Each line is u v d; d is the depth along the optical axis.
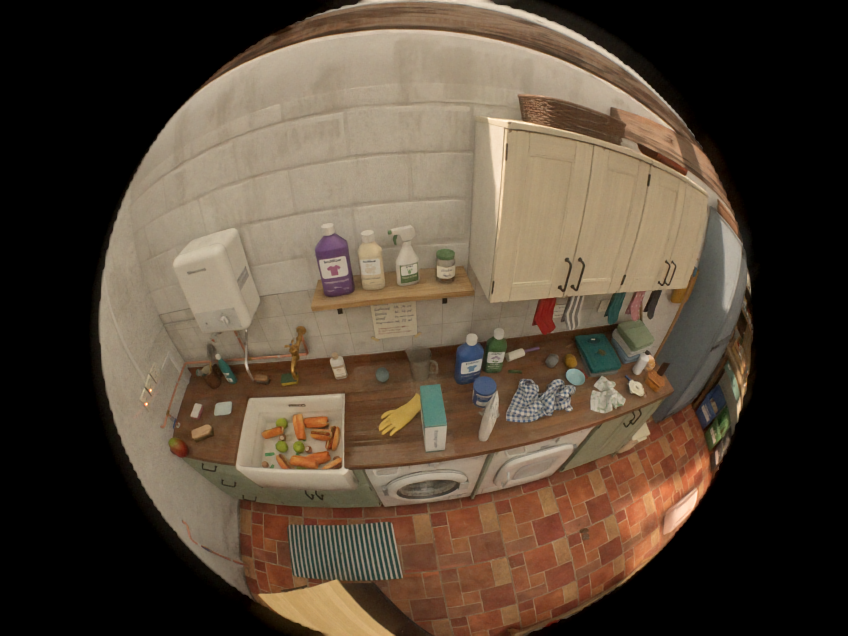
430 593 1.287
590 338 1.651
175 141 0.661
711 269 1.349
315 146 0.907
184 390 1.396
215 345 1.405
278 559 1.367
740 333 1.533
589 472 1.893
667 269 1.089
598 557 1.294
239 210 0.997
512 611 1.082
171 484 0.932
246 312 1.094
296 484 1.232
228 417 1.304
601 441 1.597
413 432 1.304
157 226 0.897
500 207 0.854
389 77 0.777
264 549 1.406
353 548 1.537
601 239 0.959
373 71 0.750
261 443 1.435
